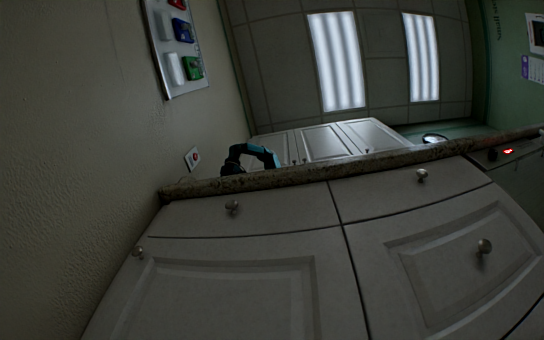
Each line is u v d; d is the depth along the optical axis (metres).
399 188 0.363
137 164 0.483
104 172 0.364
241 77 2.006
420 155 0.410
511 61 0.739
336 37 1.755
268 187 0.494
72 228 0.251
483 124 1.560
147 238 0.401
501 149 0.318
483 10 0.810
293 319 0.201
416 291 0.176
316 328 0.184
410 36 1.576
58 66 0.226
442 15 1.299
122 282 0.284
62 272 0.197
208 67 1.102
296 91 2.091
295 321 0.199
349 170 0.451
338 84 2.001
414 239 0.251
